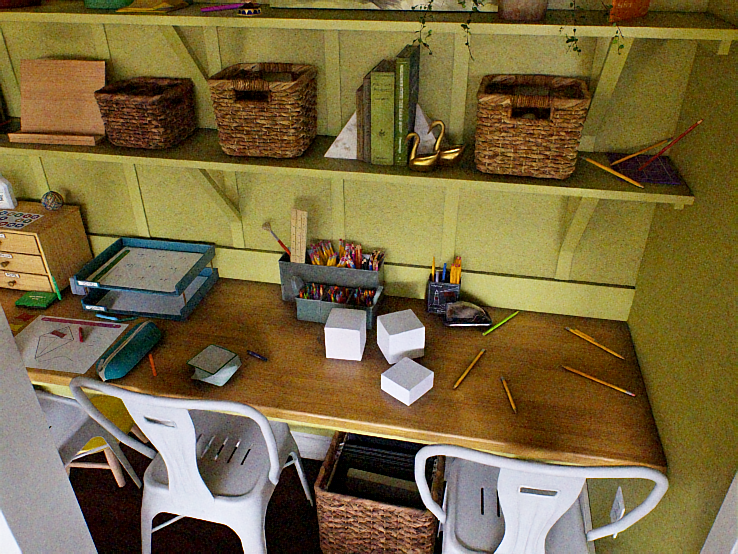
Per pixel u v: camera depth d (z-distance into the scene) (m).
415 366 1.417
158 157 1.433
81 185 1.829
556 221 1.568
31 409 1.101
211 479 1.569
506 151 1.280
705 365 1.071
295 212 1.571
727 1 1.146
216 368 1.412
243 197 1.730
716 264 1.068
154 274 1.709
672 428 1.207
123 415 2.123
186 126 1.533
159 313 1.687
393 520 1.685
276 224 1.753
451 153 1.351
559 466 1.100
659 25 1.094
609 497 1.650
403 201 1.631
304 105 1.389
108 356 1.455
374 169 1.355
